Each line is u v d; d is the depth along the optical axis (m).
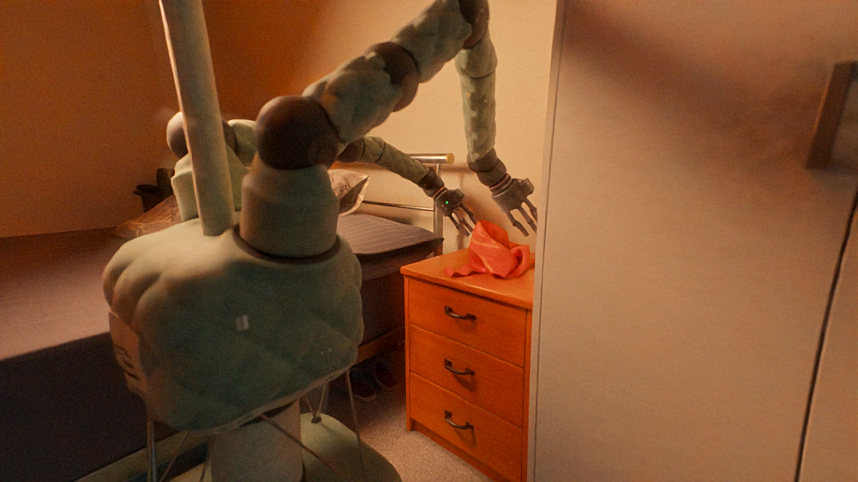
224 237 0.642
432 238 1.431
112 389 0.868
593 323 0.745
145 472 0.976
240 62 2.506
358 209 2.016
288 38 2.141
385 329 1.403
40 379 0.792
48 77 2.391
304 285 0.634
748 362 0.611
